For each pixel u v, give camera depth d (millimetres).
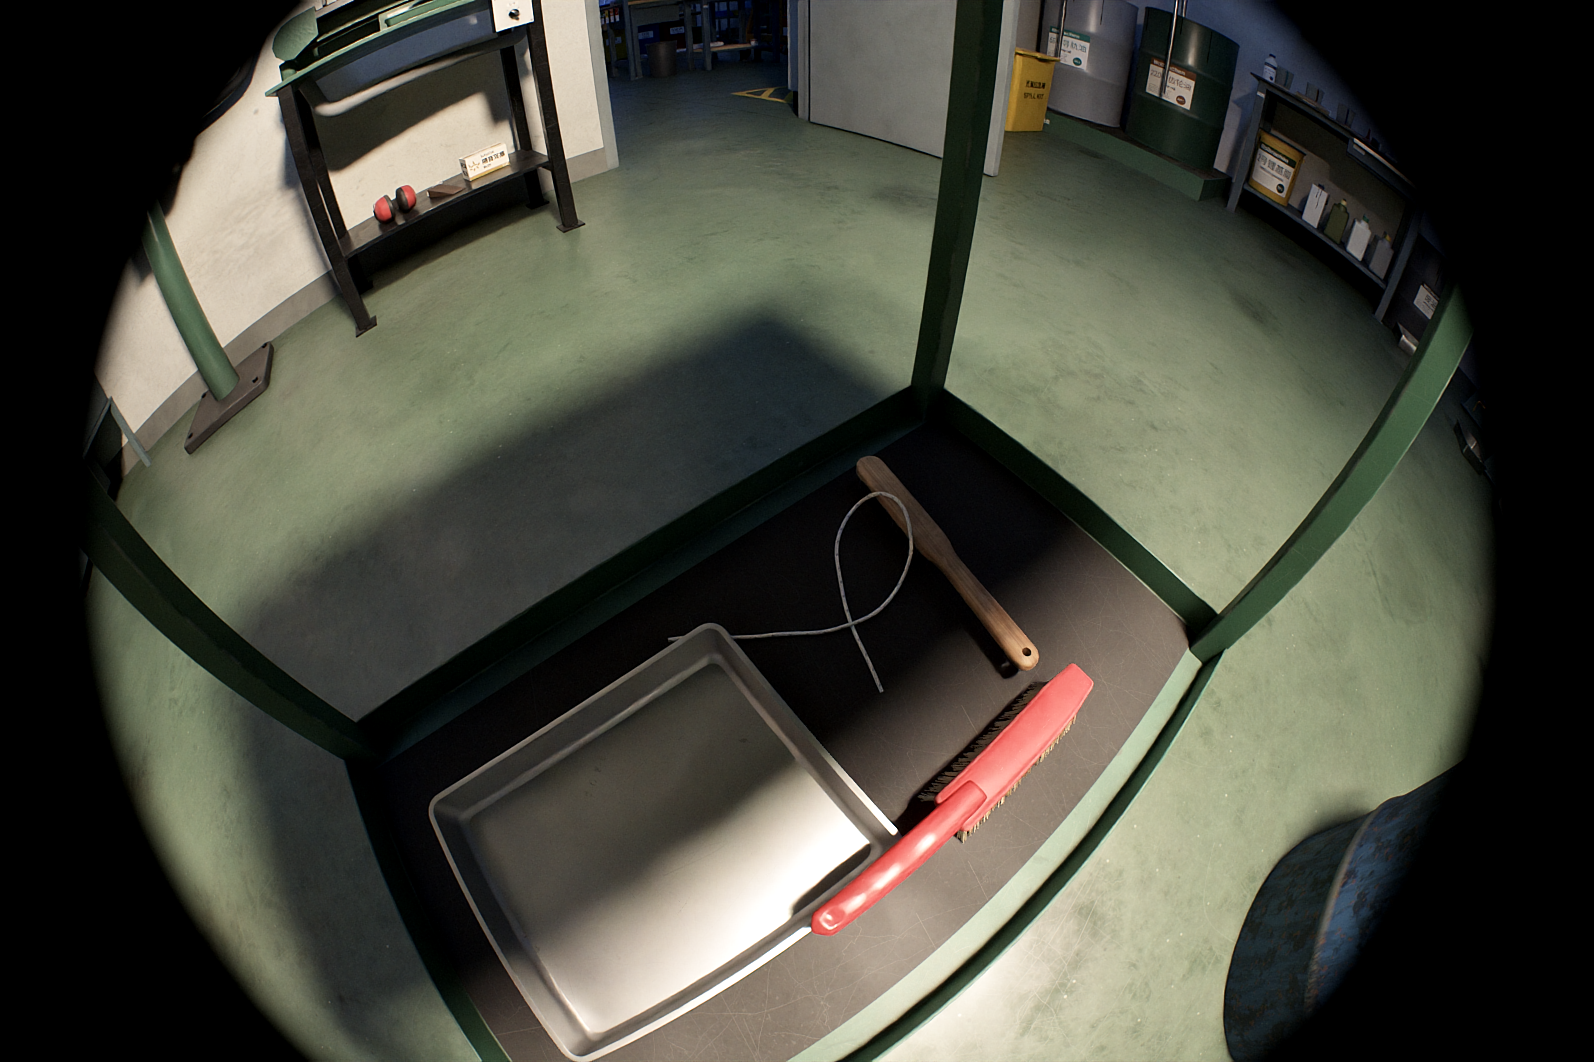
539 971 307
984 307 1078
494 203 1564
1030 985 391
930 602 514
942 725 442
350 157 1086
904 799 406
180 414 1057
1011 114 2195
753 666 436
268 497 797
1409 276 1271
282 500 790
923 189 1538
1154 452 825
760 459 810
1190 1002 334
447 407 915
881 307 1064
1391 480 808
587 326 1048
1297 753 493
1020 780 402
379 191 1243
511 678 467
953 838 384
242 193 857
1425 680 500
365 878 431
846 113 1955
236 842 406
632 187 1595
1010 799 400
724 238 1281
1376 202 1357
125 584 148
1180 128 1901
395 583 682
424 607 659
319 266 1244
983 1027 368
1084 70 2116
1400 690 505
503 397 921
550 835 382
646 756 427
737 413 871
